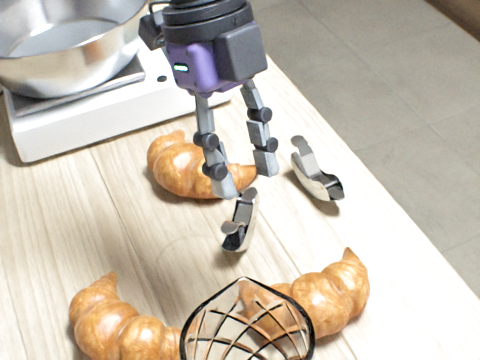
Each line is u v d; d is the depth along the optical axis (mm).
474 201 1984
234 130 921
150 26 617
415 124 2245
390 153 2159
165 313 722
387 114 2293
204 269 760
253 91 585
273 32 2704
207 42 534
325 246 767
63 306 740
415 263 738
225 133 918
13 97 896
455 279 718
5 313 739
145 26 618
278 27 2726
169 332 666
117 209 837
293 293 665
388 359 659
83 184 874
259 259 763
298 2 2851
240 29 526
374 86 2406
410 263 739
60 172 894
